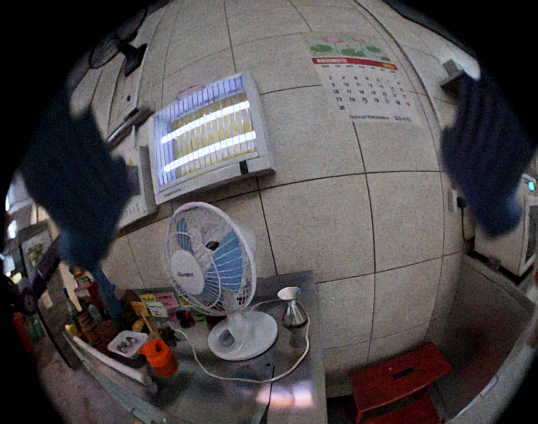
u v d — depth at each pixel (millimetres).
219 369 308
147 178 493
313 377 262
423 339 609
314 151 461
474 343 334
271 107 430
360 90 374
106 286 367
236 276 266
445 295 536
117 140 465
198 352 361
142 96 415
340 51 322
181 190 422
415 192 453
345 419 666
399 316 582
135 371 252
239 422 187
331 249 537
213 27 287
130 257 637
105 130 440
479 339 309
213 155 473
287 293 438
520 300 129
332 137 442
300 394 232
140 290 660
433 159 406
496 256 292
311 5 202
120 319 487
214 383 271
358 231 512
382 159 441
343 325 612
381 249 519
